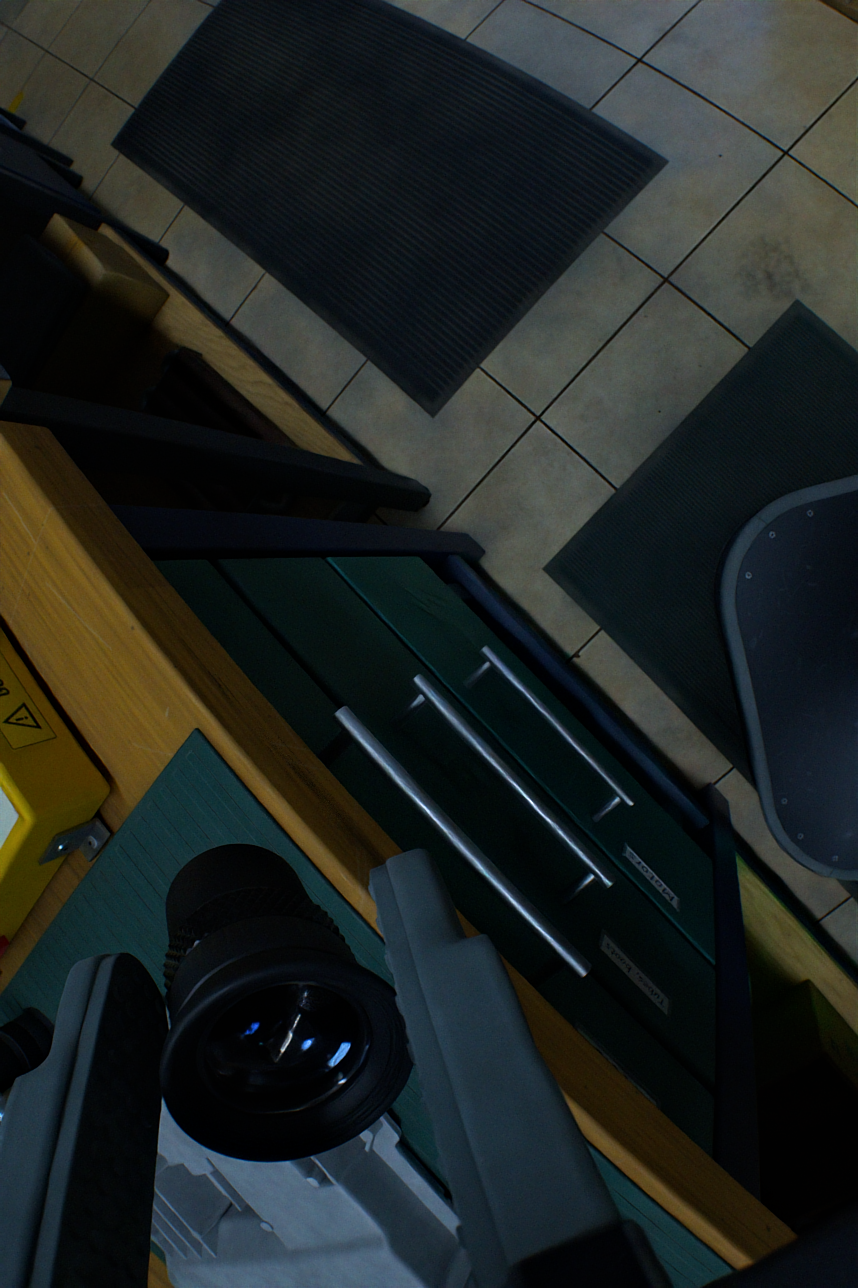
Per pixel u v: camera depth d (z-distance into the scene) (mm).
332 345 1159
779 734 742
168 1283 362
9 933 326
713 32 850
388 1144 252
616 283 978
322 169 1122
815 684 721
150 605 294
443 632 668
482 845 422
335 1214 234
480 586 928
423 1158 257
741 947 585
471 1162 59
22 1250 54
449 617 715
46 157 1229
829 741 721
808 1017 728
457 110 1021
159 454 544
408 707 452
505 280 1034
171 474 577
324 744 388
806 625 719
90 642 290
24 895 300
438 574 947
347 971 96
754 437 934
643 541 1013
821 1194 683
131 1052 95
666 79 894
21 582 304
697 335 946
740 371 929
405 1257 223
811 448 906
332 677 452
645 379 983
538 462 1058
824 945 810
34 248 908
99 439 476
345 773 380
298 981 99
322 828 265
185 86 1211
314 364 1176
